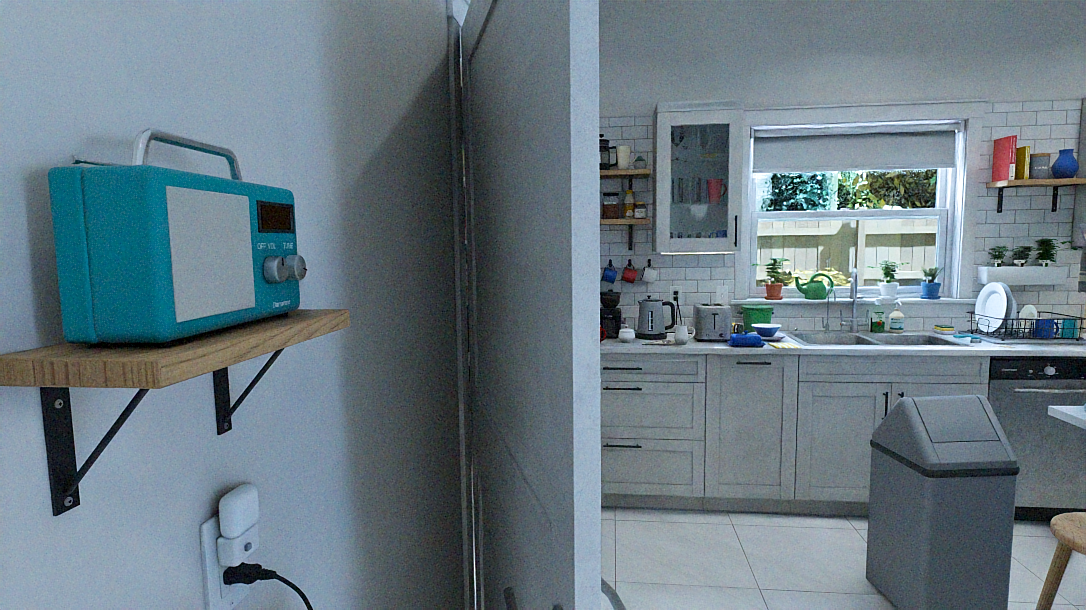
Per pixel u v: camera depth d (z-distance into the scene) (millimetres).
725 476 3296
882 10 3506
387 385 1181
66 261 439
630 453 3344
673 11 3641
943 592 2316
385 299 1171
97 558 517
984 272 3506
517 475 1123
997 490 2284
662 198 3443
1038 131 3471
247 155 730
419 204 1378
